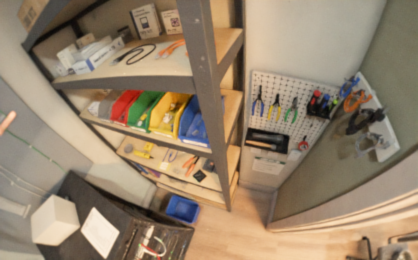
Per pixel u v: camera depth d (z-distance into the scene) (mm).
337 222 385
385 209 200
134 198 1388
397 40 173
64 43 494
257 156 1081
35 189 450
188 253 1283
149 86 299
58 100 566
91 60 360
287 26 377
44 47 396
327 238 1170
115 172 1114
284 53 459
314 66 450
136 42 470
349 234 1122
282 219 941
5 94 269
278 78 530
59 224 362
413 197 128
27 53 307
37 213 350
